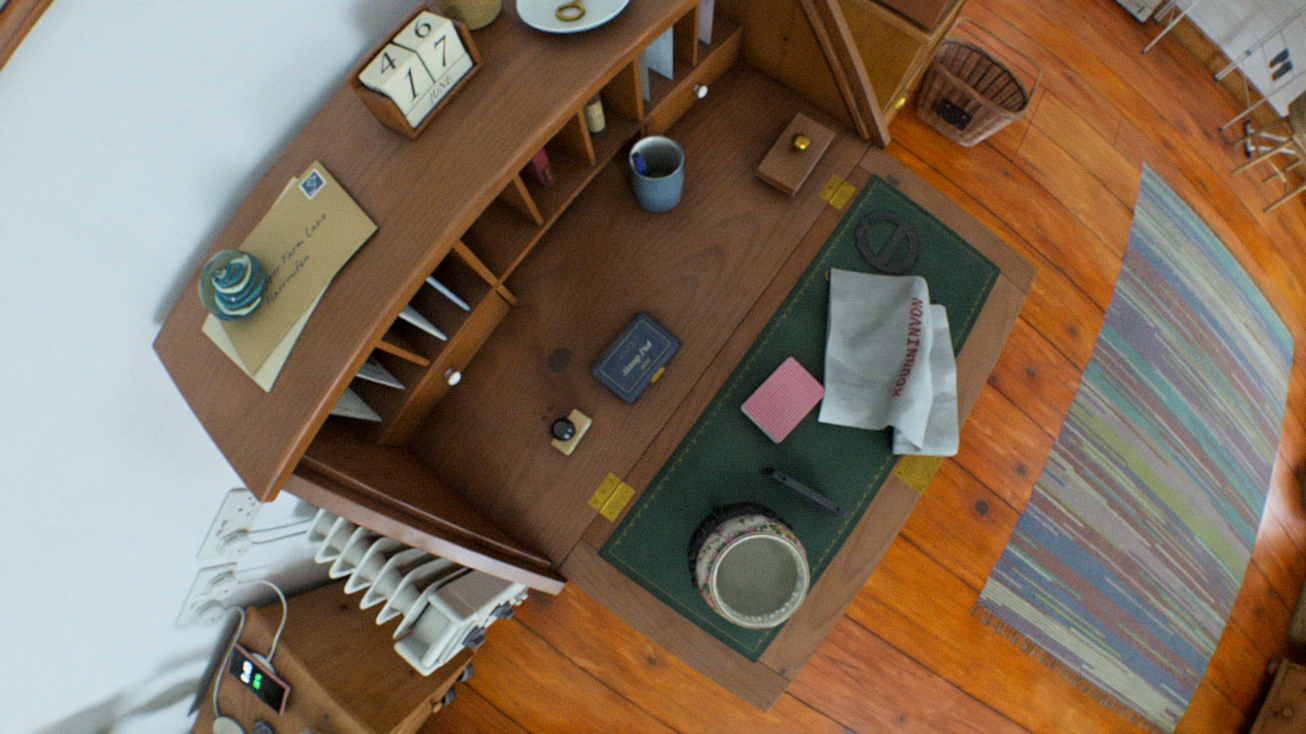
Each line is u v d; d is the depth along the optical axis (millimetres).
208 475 497
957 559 1294
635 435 592
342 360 319
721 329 614
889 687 1231
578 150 543
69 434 279
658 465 586
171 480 437
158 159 261
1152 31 1729
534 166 512
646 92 567
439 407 595
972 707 1214
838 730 1210
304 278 325
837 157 658
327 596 890
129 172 242
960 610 1268
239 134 320
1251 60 1449
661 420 595
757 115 668
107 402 314
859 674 1239
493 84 358
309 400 314
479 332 577
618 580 563
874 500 581
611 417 595
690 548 512
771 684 543
